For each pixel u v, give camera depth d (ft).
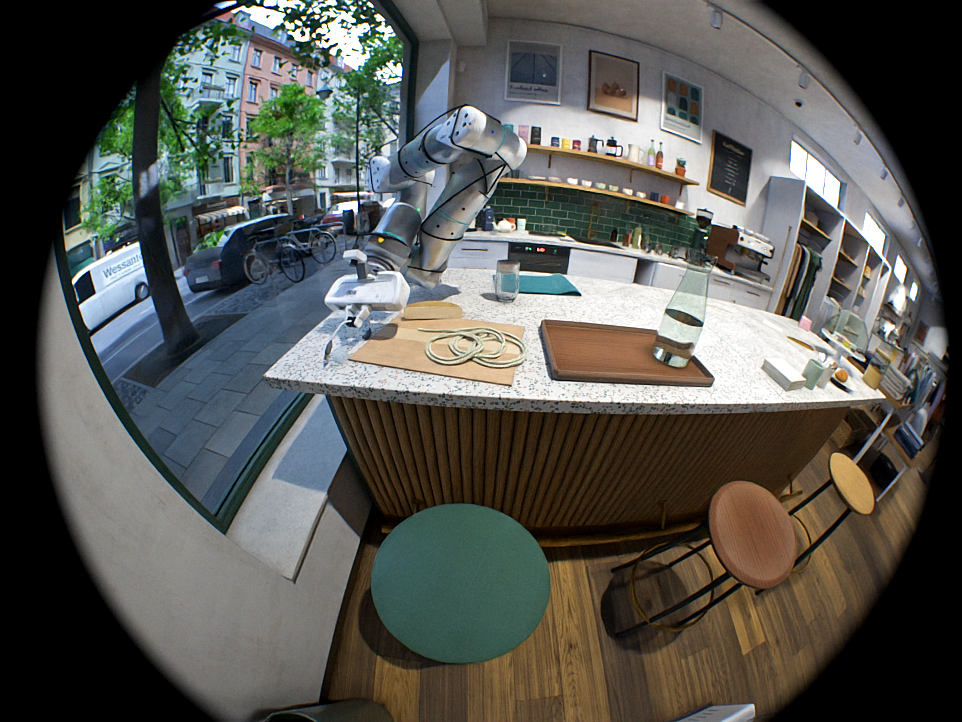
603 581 2.873
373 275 1.942
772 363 1.720
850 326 7.323
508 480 2.712
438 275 2.405
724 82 4.168
